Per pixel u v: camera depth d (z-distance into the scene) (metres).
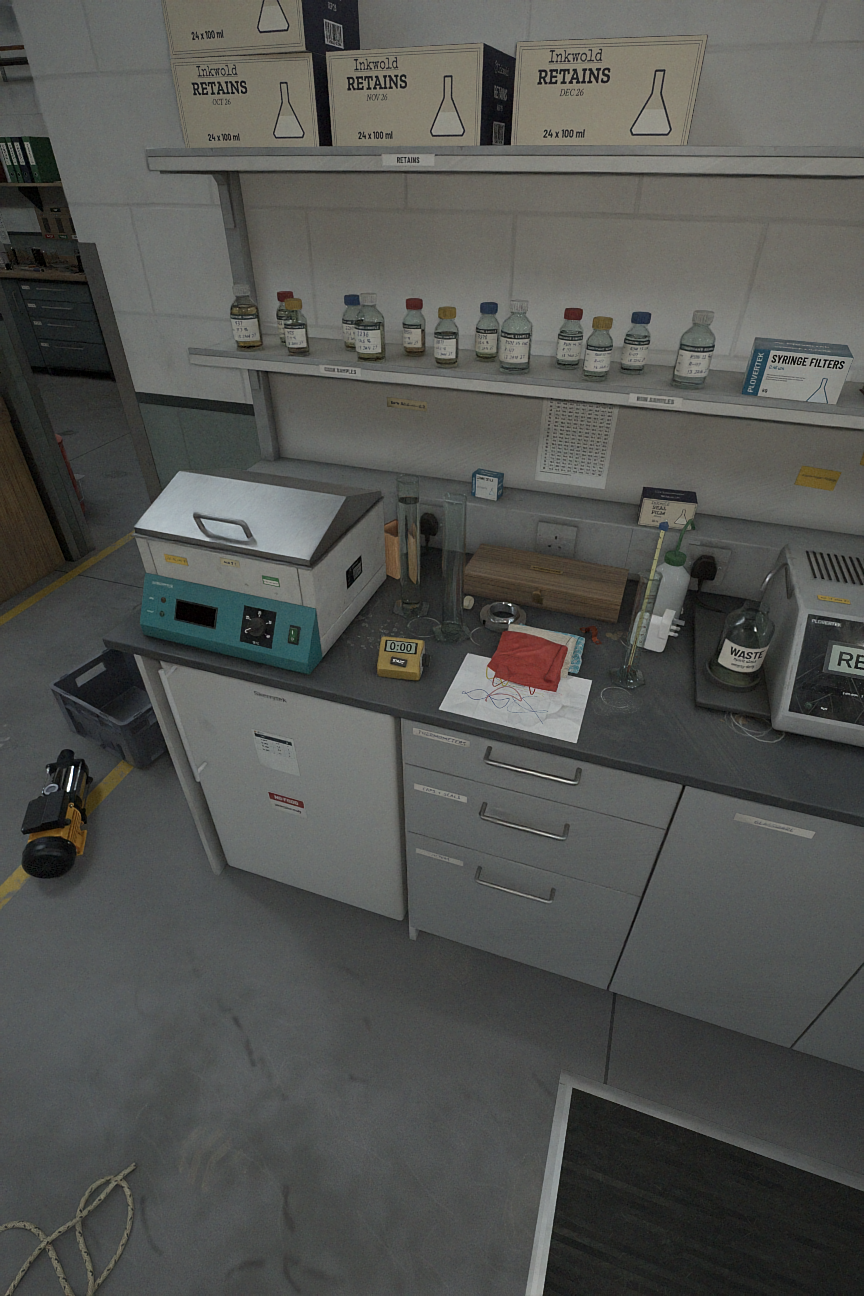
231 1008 1.548
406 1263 1.185
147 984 1.592
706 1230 1.220
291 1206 1.250
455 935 1.563
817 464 1.277
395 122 0.995
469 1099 1.398
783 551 1.172
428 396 1.452
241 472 1.327
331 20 1.008
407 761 1.230
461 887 1.428
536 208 1.191
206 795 1.622
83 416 5.200
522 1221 1.234
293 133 1.050
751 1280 1.163
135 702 2.405
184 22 1.006
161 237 1.450
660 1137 1.340
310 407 1.563
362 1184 1.279
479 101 0.941
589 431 1.383
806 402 1.067
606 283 1.226
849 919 1.097
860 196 1.038
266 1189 1.271
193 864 1.868
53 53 1.296
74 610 2.930
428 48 0.927
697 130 1.056
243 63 1.012
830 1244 1.203
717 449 1.322
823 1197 1.260
